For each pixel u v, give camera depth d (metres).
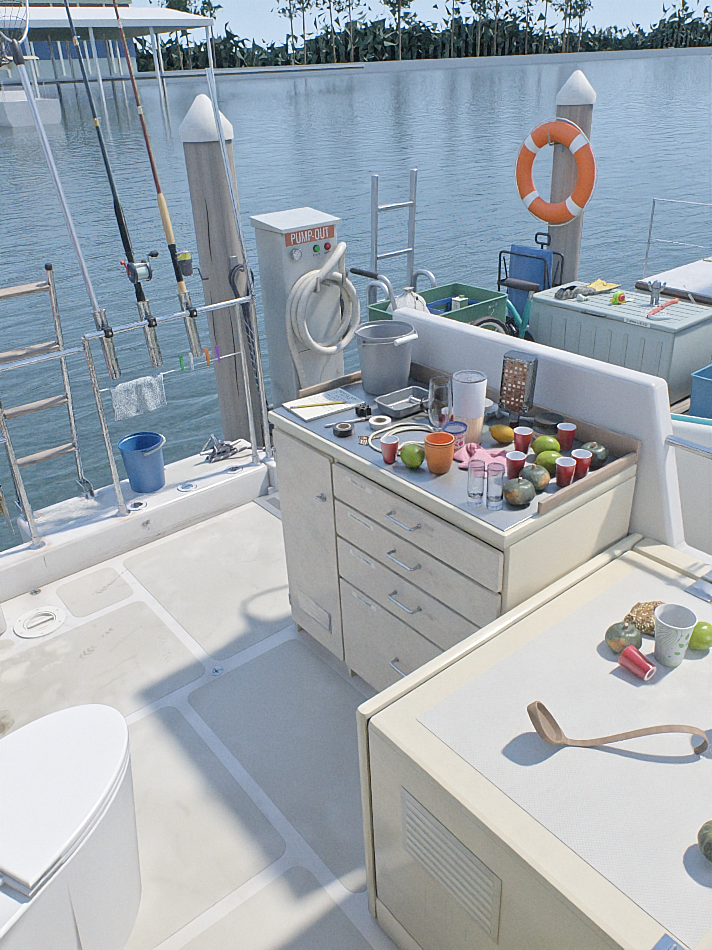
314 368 4.081
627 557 1.875
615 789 1.281
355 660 2.379
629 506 1.945
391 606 2.100
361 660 2.347
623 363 4.297
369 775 1.540
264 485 3.559
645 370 4.206
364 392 2.382
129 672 2.549
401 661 2.155
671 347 4.045
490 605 1.751
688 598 1.721
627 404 1.879
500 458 1.933
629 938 1.065
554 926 1.170
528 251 4.888
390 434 2.082
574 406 2.011
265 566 3.063
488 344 2.183
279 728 2.301
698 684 1.485
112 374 2.946
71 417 3.153
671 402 4.241
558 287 4.796
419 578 1.945
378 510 1.992
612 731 1.392
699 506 2.348
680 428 2.338
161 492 3.347
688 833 1.203
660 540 1.934
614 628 1.569
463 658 1.587
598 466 1.880
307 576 2.451
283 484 2.372
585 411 1.988
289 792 2.094
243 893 1.843
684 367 4.196
